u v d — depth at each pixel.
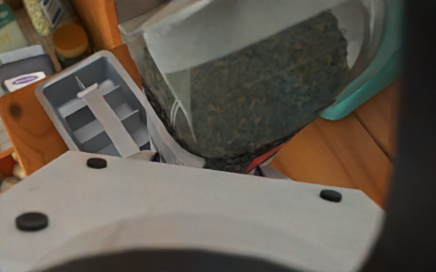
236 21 0.081
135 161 0.112
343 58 0.127
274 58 0.119
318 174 0.340
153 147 0.185
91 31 0.833
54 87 0.338
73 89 0.354
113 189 0.088
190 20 0.080
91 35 0.862
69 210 0.074
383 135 0.352
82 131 0.354
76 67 0.337
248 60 0.120
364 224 0.085
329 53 0.127
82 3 0.768
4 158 1.207
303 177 0.339
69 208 0.075
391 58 0.291
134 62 0.383
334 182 0.337
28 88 0.374
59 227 0.067
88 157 0.110
